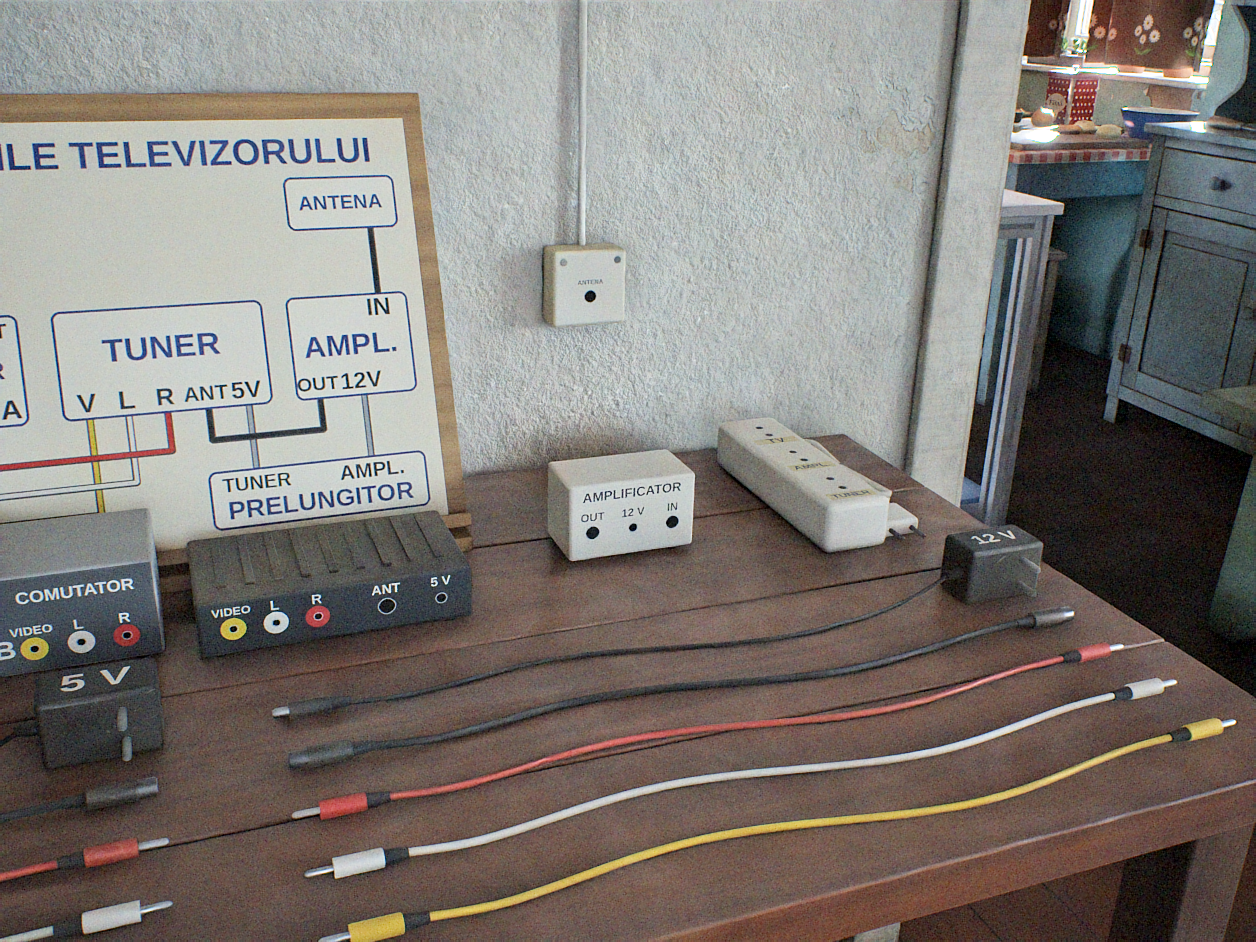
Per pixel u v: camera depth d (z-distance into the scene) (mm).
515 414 1080
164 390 852
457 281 1018
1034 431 3458
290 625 773
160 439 851
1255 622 2292
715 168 1064
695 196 1067
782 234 1111
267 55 903
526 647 792
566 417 1100
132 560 738
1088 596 880
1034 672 780
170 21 871
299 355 884
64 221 831
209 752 676
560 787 655
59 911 559
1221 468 3225
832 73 1071
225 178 868
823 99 1077
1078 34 4526
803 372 1174
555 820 627
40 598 724
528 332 1057
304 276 886
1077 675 778
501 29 957
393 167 909
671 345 1111
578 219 1025
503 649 789
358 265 900
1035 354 3747
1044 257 2188
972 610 856
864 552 939
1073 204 4231
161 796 639
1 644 725
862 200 1129
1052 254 3612
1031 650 806
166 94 856
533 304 1049
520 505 1005
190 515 857
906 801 652
